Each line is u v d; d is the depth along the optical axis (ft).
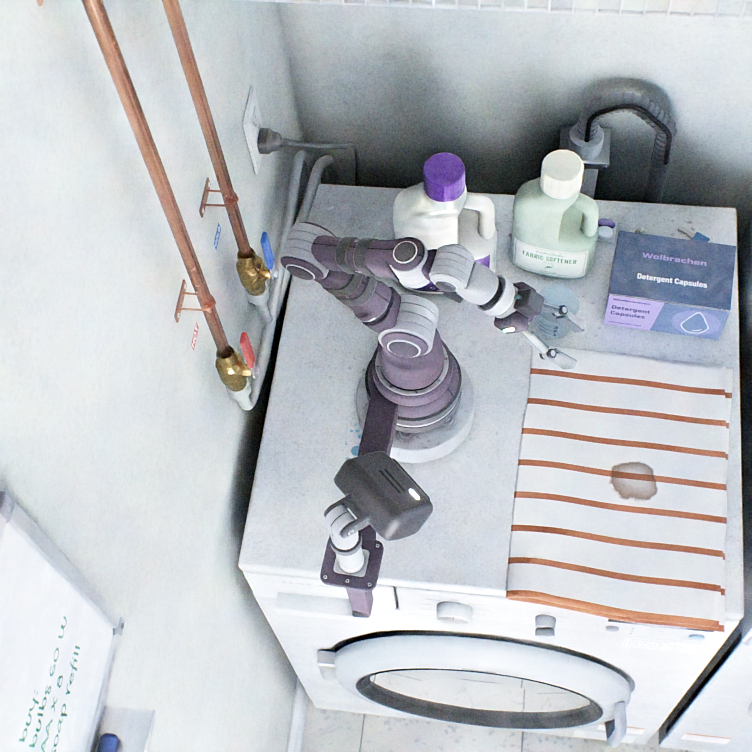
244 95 5.250
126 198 3.818
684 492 5.369
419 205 5.422
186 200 4.490
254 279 5.151
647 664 6.011
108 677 3.901
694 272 5.596
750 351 5.847
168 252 4.316
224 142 4.974
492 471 5.496
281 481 5.550
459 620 5.415
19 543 3.125
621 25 5.620
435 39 5.859
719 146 6.309
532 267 5.922
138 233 3.964
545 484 5.437
